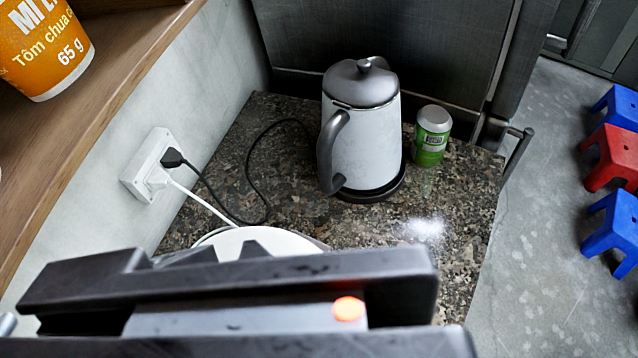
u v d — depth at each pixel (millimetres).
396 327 52
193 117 659
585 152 956
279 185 671
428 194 538
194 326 56
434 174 541
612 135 757
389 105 403
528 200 1074
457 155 528
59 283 78
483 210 485
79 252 585
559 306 930
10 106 281
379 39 476
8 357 65
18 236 206
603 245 795
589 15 206
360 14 450
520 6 262
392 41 463
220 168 743
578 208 948
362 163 506
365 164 506
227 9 579
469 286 471
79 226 561
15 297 515
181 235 733
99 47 247
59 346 61
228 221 658
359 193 575
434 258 508
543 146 1071
